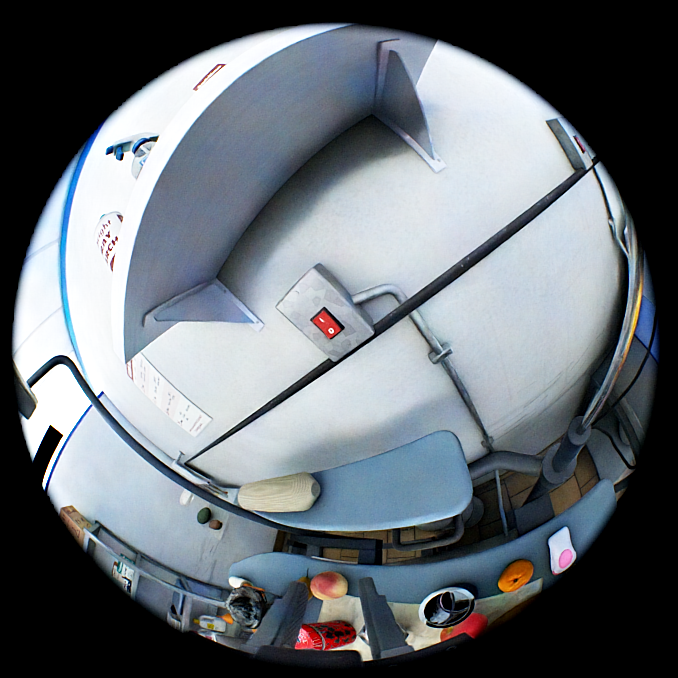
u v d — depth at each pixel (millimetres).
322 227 220
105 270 258
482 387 330
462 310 255
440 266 228
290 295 229
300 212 211
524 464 134
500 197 152
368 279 252
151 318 159
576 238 123
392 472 232
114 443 717
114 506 396
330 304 231
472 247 204
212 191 108
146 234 80
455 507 138
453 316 263
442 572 141
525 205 143
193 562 575
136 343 158
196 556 642
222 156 80
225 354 353
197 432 591
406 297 244
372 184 183
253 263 253
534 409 358
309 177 184
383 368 329
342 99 78
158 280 135
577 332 217
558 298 200
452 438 206
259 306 290
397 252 227
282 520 284
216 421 512
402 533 826
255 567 344
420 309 265
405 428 417
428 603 80
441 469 185
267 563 347
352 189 189
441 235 205
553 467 87
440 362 310
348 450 494
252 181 139
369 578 73
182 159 54
